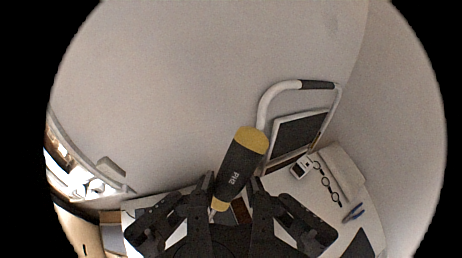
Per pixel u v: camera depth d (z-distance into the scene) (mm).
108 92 112
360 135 417
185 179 491
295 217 68
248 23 150
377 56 175
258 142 93
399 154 196
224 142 404
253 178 115
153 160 319
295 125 412
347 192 357
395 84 150
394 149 225
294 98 369
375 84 254
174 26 107
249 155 95
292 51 227
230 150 100
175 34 121
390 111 219
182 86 206
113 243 220
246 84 267
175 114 247
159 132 260
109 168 202
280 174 441
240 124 368
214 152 425
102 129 146
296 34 188
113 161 225
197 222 52
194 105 254
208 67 200
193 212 58
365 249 172
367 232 229
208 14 114
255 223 56
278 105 367
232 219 281
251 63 227
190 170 452
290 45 212
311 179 427
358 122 413
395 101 179
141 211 246
